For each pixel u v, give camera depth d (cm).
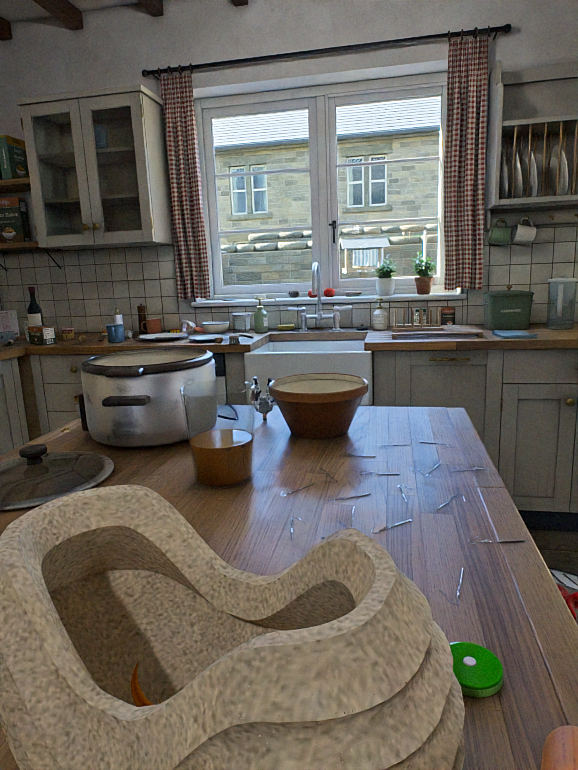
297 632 22.3
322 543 32.1
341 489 77.7
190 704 22.5
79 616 39.0
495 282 274.8
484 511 68.9
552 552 225.3
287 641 21.7
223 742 21.3
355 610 23.6
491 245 271.7
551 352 221.5
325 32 266.2
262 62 274.9
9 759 35.8
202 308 308.6
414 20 257.6
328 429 99.7
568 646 44.2
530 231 256.7
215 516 70.7
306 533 65.1
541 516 243.0
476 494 74.1
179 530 37.8
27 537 32.9
